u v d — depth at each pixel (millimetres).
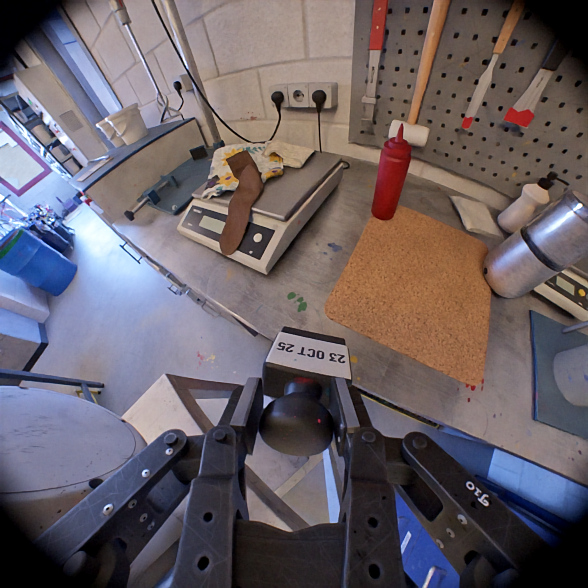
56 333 1408
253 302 336
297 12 272
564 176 238
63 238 2103
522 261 209
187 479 50
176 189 574
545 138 221
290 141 656
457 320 271
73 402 105
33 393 83
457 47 203
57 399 95
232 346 1210
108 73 617
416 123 377
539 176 275
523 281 218
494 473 588
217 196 383
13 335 1009
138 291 1534
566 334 212
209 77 516
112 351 1252
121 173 566
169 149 693
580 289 214
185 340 1257
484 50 184
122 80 636
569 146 200
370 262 346
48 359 1250
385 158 268
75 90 896
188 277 381
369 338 284
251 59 417
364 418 71
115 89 707
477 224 371
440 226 377
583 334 203
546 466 135
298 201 342
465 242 349
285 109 543
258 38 354
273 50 375
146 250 448
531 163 270
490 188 393
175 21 275
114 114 541
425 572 245
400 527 415
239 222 358
